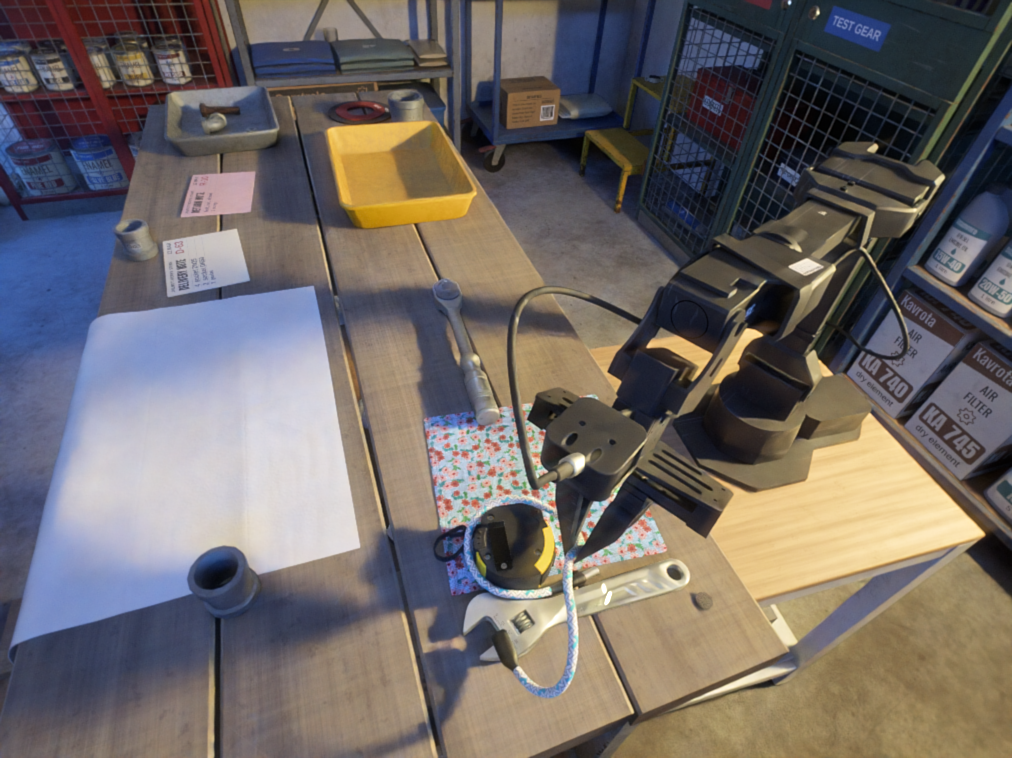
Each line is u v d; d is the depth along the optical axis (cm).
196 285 76.0
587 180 296.7
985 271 141.4
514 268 83.5
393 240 87.2
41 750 38.6
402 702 41.9
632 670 44.3
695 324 34.8
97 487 53.1
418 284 79.3
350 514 52.8
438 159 106.8
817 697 122.5
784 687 123.6
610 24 313.7
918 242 144.2
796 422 77.5
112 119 223.4
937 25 127.5
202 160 103.1
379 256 83.9
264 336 69.8
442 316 74.5
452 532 49.6
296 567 48.9
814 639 107.1
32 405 168.9
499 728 41.0
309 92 248.6
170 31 249.0
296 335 70.2
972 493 146.9
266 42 251.9
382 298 76.6
